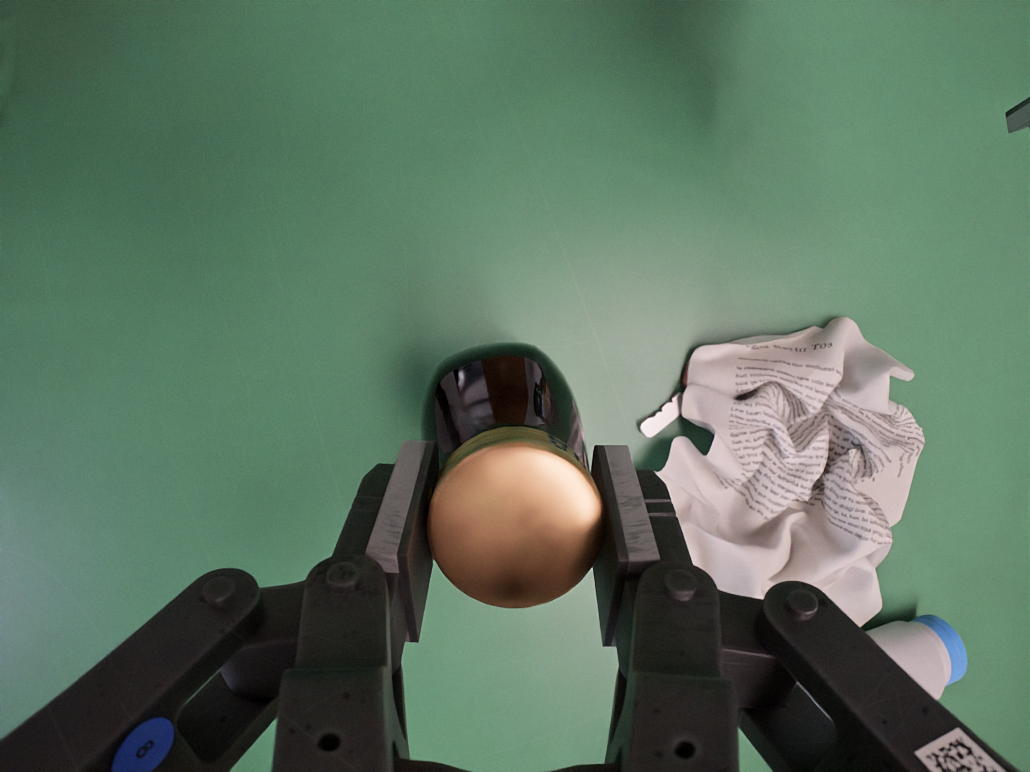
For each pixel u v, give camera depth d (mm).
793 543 237
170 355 227
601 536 97
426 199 228
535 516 96
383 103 224
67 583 233
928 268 238
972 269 239
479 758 247
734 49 227
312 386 231
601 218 231
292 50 220
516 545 96
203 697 74
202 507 233
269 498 234
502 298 232
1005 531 251
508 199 229
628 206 231
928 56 230
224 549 234
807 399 208
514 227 230
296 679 56
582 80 226
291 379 231
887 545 210
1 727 237
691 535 232
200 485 232
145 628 64
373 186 226
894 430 219
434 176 227
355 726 51
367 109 224
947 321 241
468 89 225
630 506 97
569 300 233
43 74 214
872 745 52
